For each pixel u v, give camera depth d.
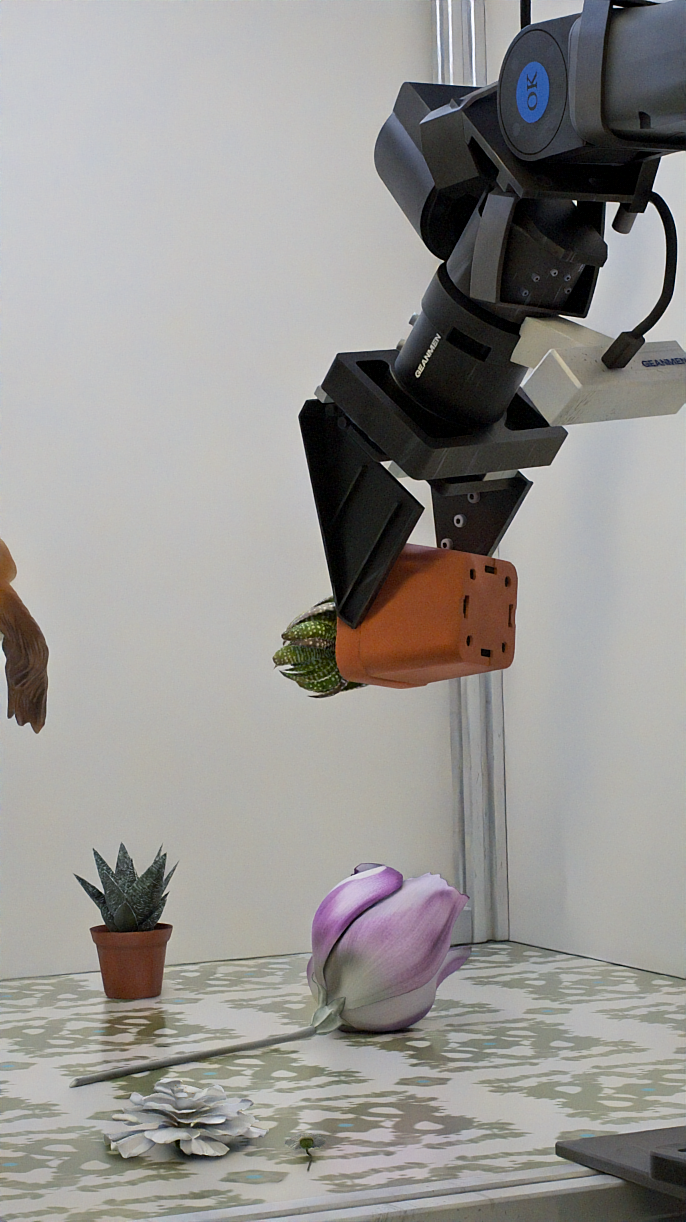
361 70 2.079
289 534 2.054
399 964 1.669
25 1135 1.409
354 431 1.315
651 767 1.910
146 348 2.008
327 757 2.067
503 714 2.095
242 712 2.038
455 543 1.381
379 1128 1.403
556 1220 1.066
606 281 1.944
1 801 1.962
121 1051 1.653
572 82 1.196
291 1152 1.350
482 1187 1.080
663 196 1.875
